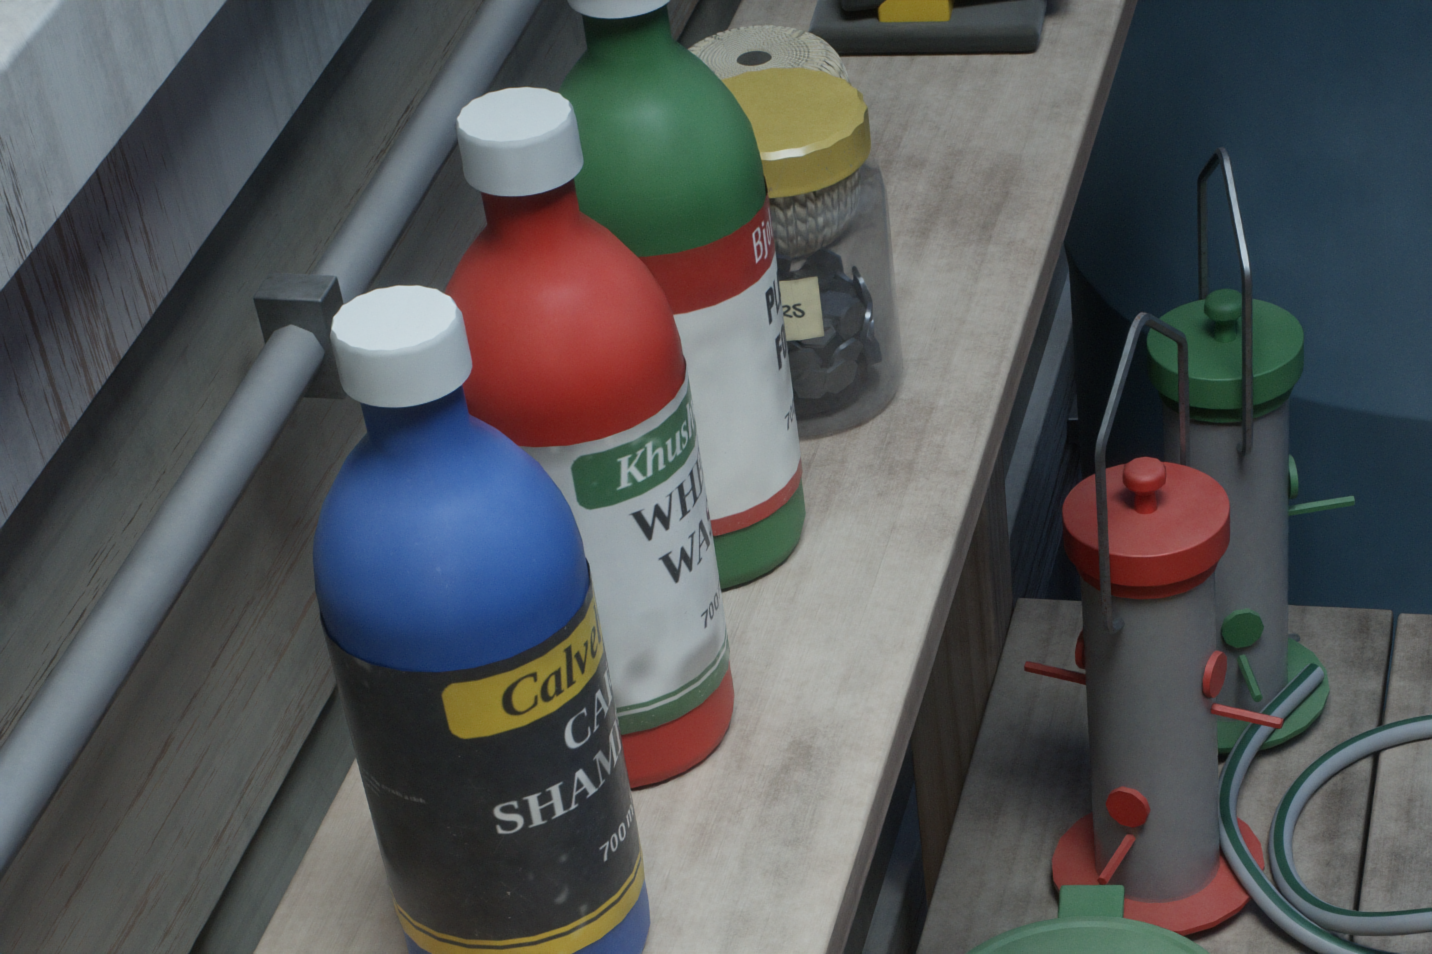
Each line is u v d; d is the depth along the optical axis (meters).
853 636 1.059
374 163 1.119
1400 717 1.782
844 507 1.119
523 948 0.900
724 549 1.070
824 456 1.145
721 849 0.979
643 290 0.915
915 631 1.059
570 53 1.337
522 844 0.876
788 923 0.950
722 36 1.240
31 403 0.839
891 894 2.057
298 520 1.081
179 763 0.999
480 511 0.820
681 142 0.980
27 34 0.756
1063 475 2.593
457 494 0.818
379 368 0.795
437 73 1.174
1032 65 1.365
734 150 0.993
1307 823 1.717
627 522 0.936
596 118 0.979
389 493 0.818
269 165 1.040
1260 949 1.642
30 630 0.893
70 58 0.775
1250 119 1.791
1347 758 1.744
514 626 0.832
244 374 1.021
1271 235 1.816
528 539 0.829
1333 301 1.815
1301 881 1.659
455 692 0.838
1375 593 1.932
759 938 0.946
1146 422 1.982
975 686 1.874
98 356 0.875
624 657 0.966
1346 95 1.746
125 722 0.966
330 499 0.834
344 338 0.798
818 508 1.119
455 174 1.216
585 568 0.857
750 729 1.024
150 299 0.904
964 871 1.706
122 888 0.964
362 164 1.109
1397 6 1.707
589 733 0.872
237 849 1.037
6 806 0.813
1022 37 1.366
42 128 0.763
